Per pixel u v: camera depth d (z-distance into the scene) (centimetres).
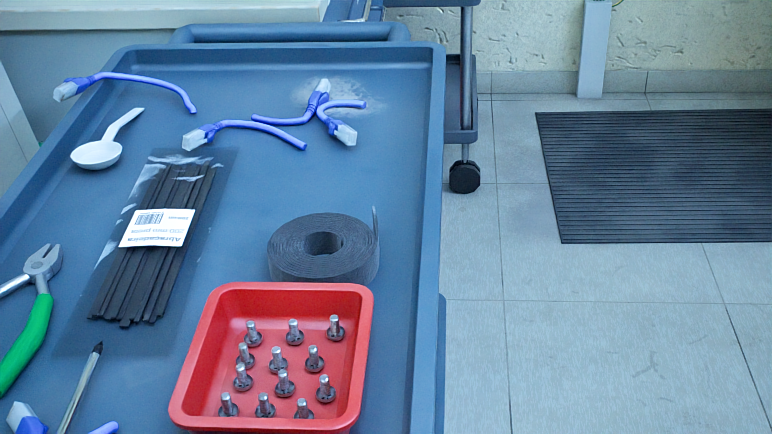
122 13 93.3
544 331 172.2
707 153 223.7
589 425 152.1
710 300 177.8
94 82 78.9
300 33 90.8
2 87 88.1
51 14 93.9
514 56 250.3
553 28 244.5
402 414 48.4
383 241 61.8
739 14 238.5
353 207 65.5
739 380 159.4
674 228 197.5
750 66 247.1
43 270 58.9
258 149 73.2
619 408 155.0
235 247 61.9
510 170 221.7
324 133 75.0
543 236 198.0
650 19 241.1
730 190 209.4
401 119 76.5
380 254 60.6
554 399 157.4
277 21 92.6
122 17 93.5
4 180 87.0
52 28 94.9
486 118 244.6
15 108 90.1
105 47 96.4
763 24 239.7
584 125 237.9
